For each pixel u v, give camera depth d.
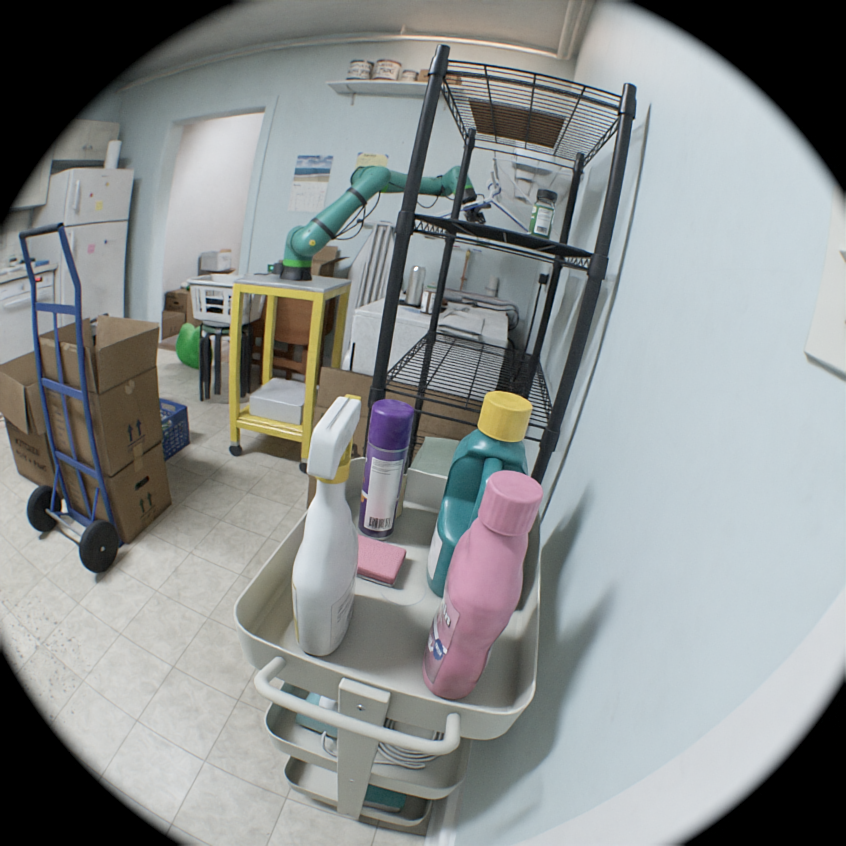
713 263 0.305
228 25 1.565
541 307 1.782
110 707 0.724
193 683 0.913
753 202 0.228
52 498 1.146
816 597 0.129
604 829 0.181
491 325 1.643
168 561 1.292
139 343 1.146
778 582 0.163
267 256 2.743
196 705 0.854
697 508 0.281
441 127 2.195
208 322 2.224
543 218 0.720
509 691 0.437
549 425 0.745
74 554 1.139
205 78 2.123
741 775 0.106
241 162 4.007
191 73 2.096
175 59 1.927
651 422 0.414
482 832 0.440
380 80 1.919
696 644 0.222
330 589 0.392
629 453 0.460
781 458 0.189
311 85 2.138
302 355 2.710
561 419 0.735
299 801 0.694
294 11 1.522
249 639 0.374
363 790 0.505
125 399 1.161
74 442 1.133
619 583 0.389
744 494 0.222
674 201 0.402
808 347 0.167
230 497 1.712
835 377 0.145
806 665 0.105
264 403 1.923
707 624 0.219
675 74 0.356
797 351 0.183
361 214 2.529
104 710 0.705
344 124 2.260
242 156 3.968
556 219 1.801
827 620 0.104
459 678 0.393
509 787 0.441
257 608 0.458
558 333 1.179
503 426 0.505
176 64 2.036
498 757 0.553
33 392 1.092
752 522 0.206
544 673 0.517
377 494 0.613
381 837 0.647
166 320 3.411
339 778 0.496
